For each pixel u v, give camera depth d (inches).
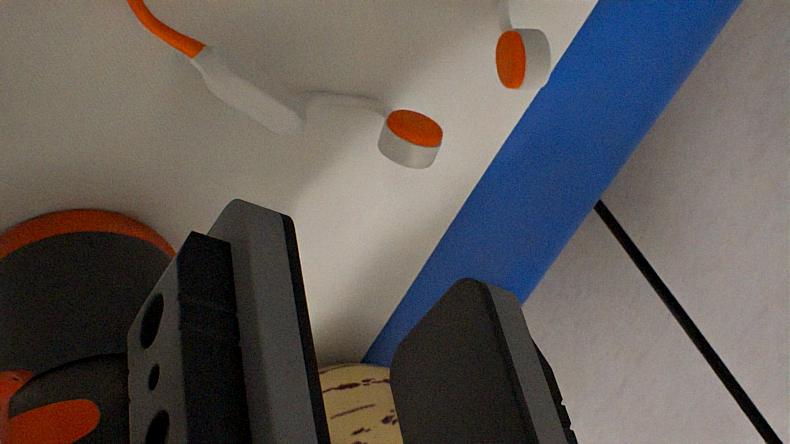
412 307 19.41
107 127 13.74
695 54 18.04
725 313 21.84
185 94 13.97
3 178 13.55
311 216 16.60
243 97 12.83
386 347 19.89
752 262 21.48
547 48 13.97
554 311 25.86
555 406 5.36
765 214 21.38
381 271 18.20
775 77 21.62
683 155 23.34
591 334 24.78
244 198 15.73
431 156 14.25
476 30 15.41
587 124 18.06
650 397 23.09
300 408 3.99
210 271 4.45
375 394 17.93
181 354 4.02
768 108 21.67
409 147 14.01
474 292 5.43
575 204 19.48
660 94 18.39
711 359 18.56
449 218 18.03
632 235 24.21
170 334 4.18
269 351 4.10
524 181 18.36
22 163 13.52
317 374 4.18
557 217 19.49
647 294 23.61
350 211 16.90
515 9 15.44
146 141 14.20
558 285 25.88
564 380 25.25
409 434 5.51
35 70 12.61
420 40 15.11
